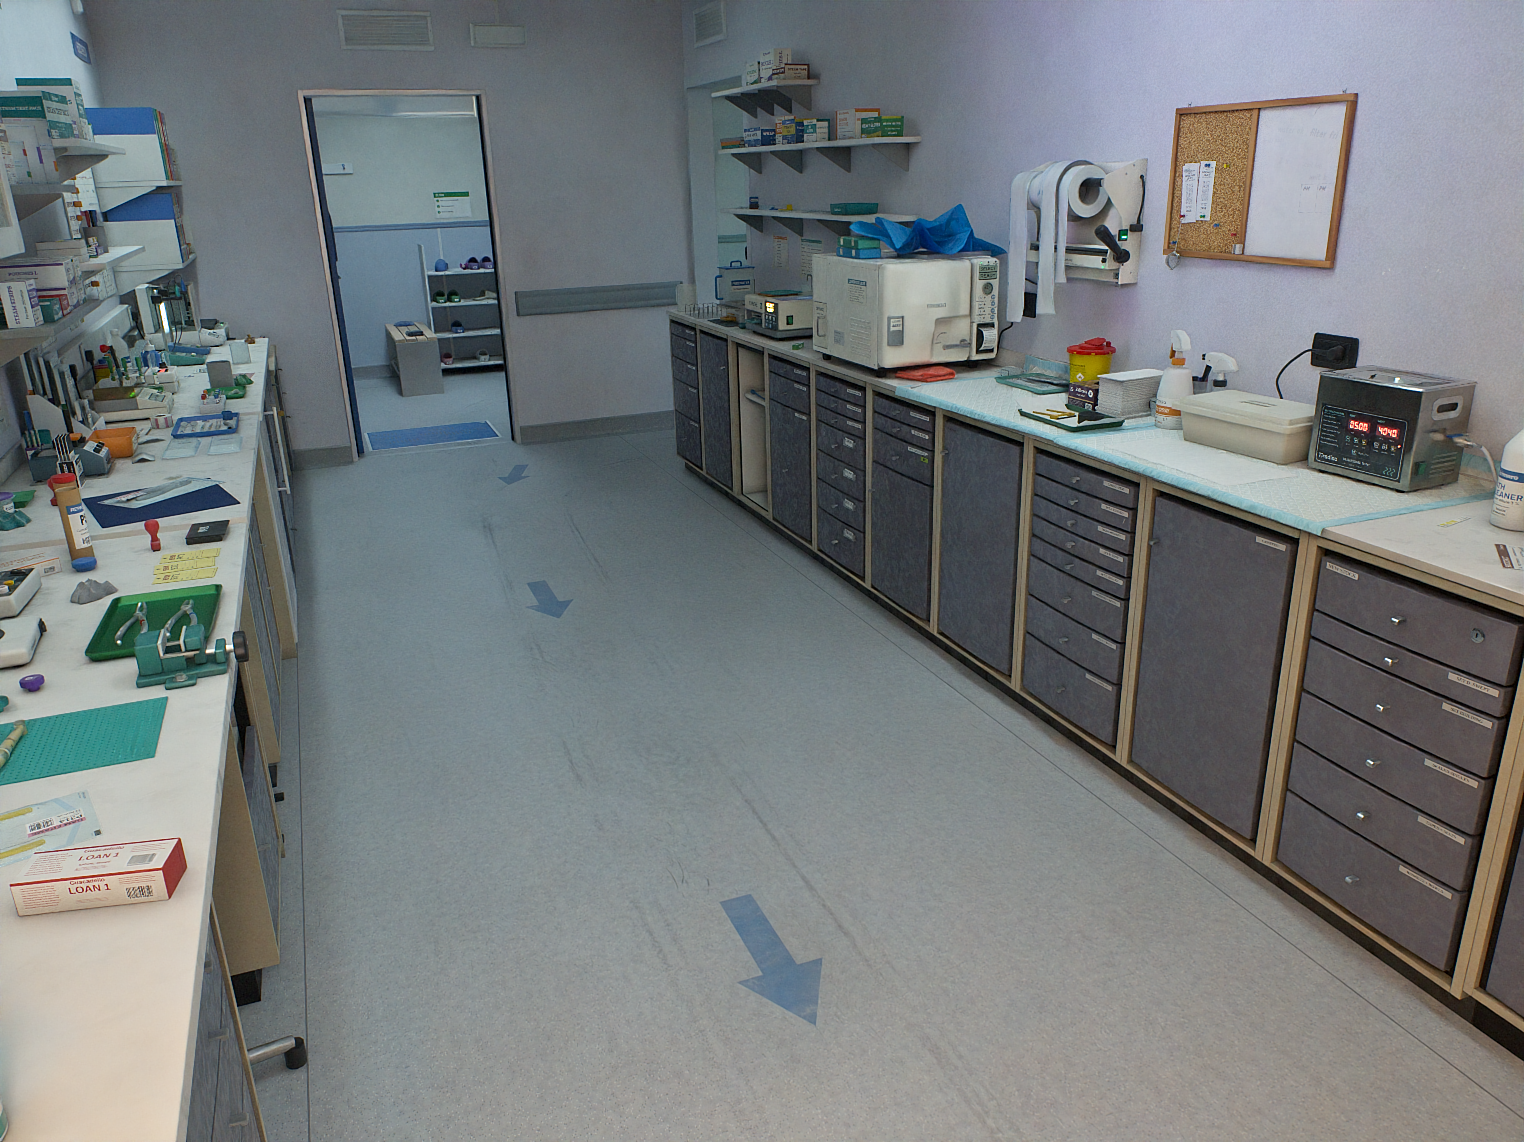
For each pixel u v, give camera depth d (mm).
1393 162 2597
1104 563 2960
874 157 4864
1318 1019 2228
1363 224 2693
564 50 6635
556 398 7249
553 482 6296
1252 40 2915
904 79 4539
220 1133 1410
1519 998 2044
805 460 4725
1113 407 3279
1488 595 1977
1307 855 2454
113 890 1185
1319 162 2772
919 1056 2165
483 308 9990
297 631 4172
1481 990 2123
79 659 1820
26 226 3716
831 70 5114
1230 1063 2126
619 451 6954
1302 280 2882
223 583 2148
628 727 3485
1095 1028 2222
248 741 2565
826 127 5055
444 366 9720
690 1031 2245
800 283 5782
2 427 3056
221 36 5994
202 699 1665
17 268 3030
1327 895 2416
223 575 2192
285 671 3959
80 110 3766
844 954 2452
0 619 2000
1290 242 2888
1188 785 2777
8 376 3208
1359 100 2654
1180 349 3053
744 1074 2135
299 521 5712
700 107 6972
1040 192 3474
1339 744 2325
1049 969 2388
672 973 2409
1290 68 2820
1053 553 3163
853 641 4067
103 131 5137
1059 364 3844
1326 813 2399
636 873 2757
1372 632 2208
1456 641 2043
